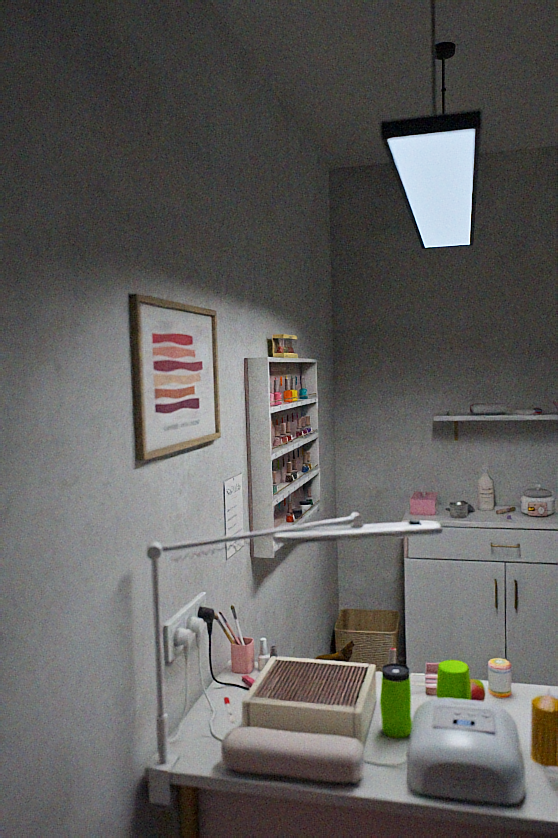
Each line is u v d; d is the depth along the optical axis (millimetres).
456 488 3334
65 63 1146
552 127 2869
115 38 1312
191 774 1335
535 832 1235
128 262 1354
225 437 1889
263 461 2058
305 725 1395
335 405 3453
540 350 3192
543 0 1860
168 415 1509
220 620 1836
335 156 3177
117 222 1312
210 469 1776
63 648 1123
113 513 1286
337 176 3366
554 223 3136
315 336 3041
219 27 1877
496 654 2982
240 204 2037
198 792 1399
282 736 1335
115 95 1310
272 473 2178
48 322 1091
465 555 2985
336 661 1604
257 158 2211
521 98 2545
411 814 1229
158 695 1351
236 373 1986
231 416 1940
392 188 3305
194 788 1381
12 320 1005
